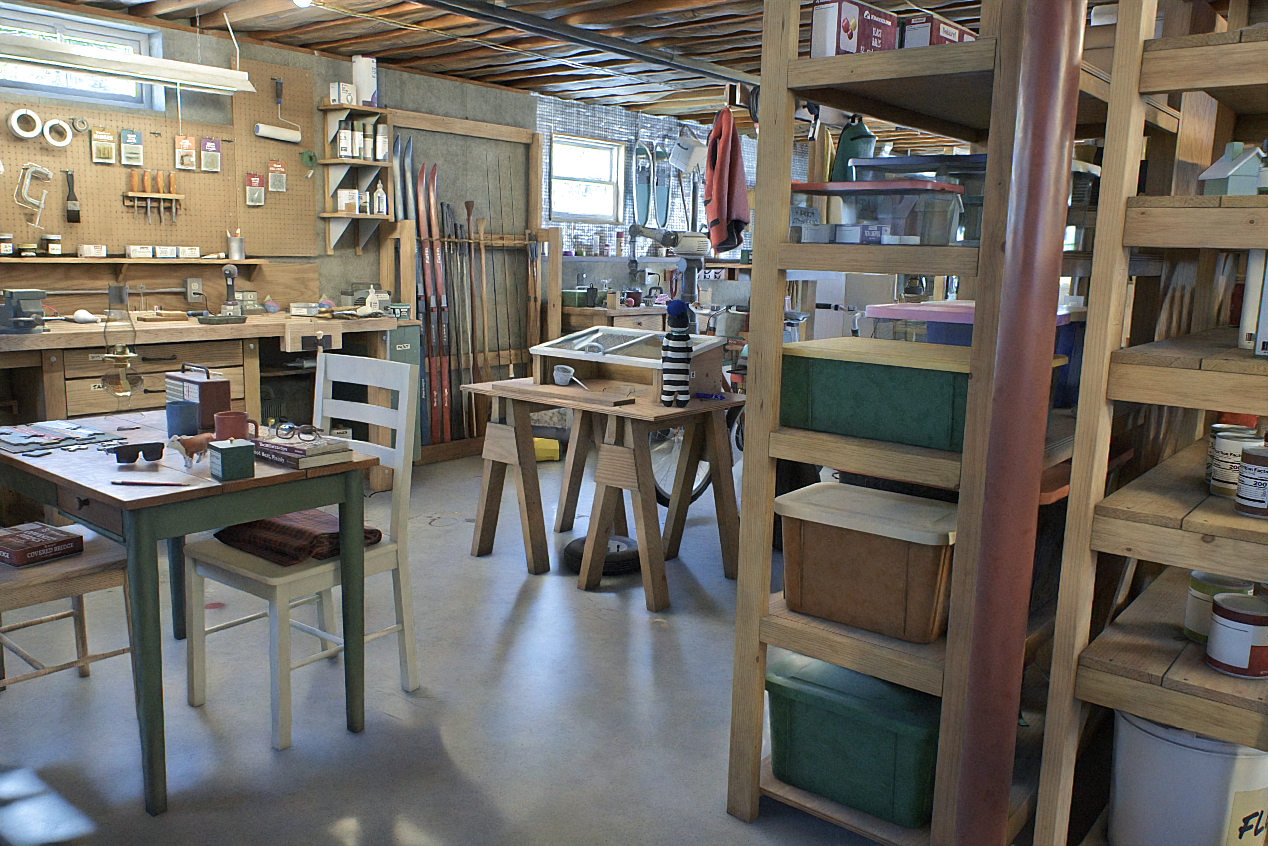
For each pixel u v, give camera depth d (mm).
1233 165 1940
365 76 5422
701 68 5272
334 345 4822
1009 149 1771
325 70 5425
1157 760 1880
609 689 2979
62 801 2317
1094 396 1738
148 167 4747
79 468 2368
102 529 2279
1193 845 1864
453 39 5149
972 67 1795
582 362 4345
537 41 5196
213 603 3588
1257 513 1713
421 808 2327
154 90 4838
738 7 4210
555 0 4183
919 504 2265
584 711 2834
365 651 3207
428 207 6073
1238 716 1675
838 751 2229
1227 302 3456
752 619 2232
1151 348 1816
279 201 5287
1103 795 2463
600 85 6322
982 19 2883
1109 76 2087
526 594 3768
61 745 2569
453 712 2807
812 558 2206
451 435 6443
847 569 2158
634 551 4047
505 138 6422
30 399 4198
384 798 2365
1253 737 1665
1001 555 1725
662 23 4532
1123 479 2783
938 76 1855
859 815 2210
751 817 2305
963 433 1957
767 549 2207
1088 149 2817
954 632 1937
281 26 4870
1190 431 2442
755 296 2133
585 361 4359
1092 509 1779
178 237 4899
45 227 4438
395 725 2723
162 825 2233
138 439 2720
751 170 8902
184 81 4319
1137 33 1633
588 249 7388
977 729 1788
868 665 2062
